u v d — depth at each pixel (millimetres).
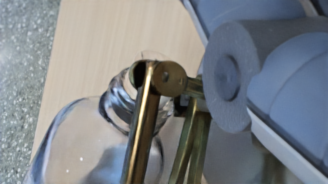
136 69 122
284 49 77
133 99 163
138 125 121
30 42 1698
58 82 265
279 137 75
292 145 72
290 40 78
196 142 178
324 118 68
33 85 1672
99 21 250
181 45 220
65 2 266
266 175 188
